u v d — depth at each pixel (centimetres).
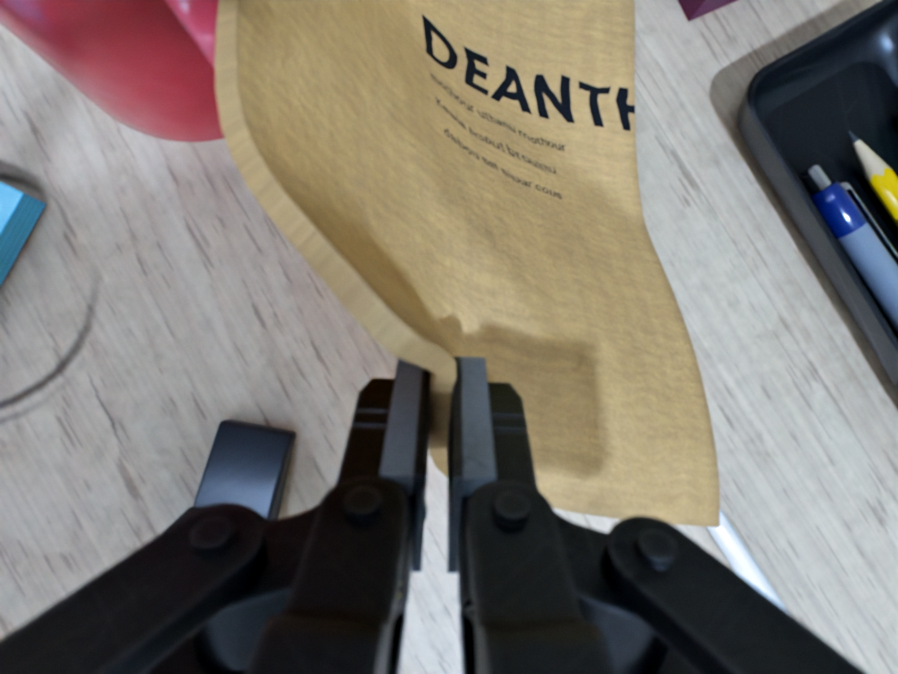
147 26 12.2
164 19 12.2
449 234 13.5
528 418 13.5
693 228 18.8
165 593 6.4
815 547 18.2
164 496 16.9
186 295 17.4
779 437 18.4
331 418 17.5
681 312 18.5
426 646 17.1
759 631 6.3
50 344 17.0
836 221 17.9
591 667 5.4
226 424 16.6
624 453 13.9
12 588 16.4
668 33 19.2
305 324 17.6
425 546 17.4
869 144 19.2
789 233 19.0
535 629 5.8
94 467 16.9
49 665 5.7
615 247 17.0
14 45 17.6
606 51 18.6
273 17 9.6
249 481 16.1
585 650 5.6
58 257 17.2
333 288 7.3
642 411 14.4
